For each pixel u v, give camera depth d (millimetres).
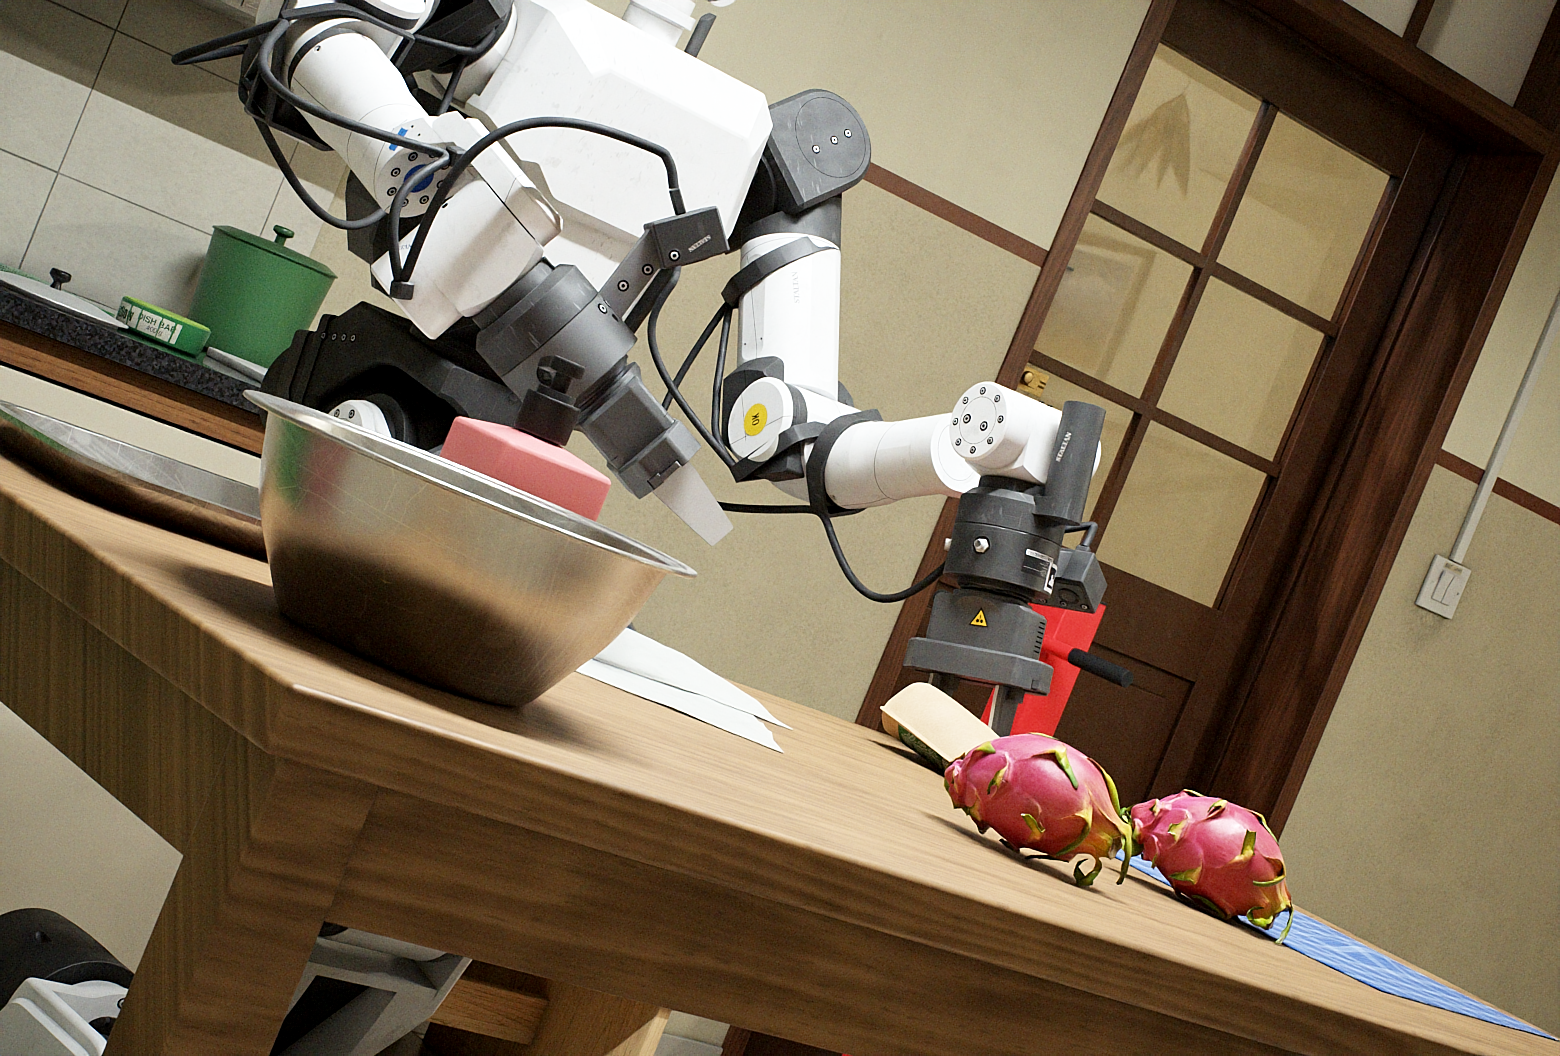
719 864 1520
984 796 1904
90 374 3431
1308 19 5181
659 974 1558
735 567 4722
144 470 1962
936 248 4792
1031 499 2403
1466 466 5602
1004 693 2392
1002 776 1890
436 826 1460
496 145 2022
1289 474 5617
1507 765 5873
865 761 2149
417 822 1453
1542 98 5556
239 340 3921
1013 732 3598
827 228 2691
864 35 4617
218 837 1418
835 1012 1631
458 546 1513
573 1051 4258
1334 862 5661
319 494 1531
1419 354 5594
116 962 2778
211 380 3492
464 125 2036
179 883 1432
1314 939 2185
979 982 1685
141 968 1435
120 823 3590
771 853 1537
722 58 4484
